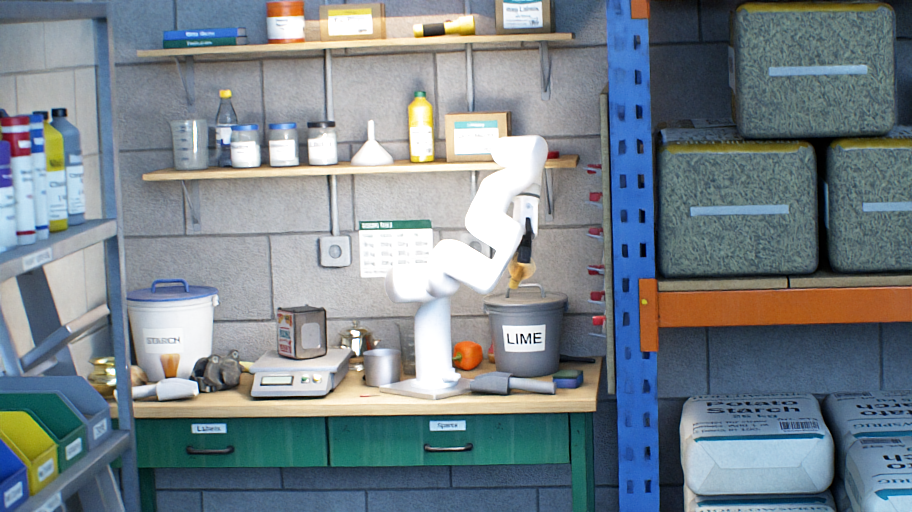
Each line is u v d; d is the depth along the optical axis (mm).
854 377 5241
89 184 5259
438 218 5289
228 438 4830
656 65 5177
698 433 4683
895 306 4034
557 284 5283
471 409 4716
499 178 4609
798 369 5253
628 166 4043
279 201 5323
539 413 4747
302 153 5299
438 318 4823
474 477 5378
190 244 5364
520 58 5209
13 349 3978
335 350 5100
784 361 5254
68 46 5074
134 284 5394
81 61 5195
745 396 5091
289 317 4953
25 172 3368
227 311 5380
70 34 5093
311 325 4970
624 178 4989
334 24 5058
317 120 5283
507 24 5015
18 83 4653
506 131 5054
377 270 5319
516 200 4765
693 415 4868
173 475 5460
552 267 5278
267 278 5356
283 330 4986
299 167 5118
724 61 5159
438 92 5242
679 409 5299
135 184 5355
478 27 5208
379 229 5303
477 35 5211
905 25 5099
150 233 5370
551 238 5267
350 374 5149
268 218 5333
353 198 5303
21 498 3257
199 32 5076
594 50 5187
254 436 4823
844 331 5227
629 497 4139
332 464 4813
